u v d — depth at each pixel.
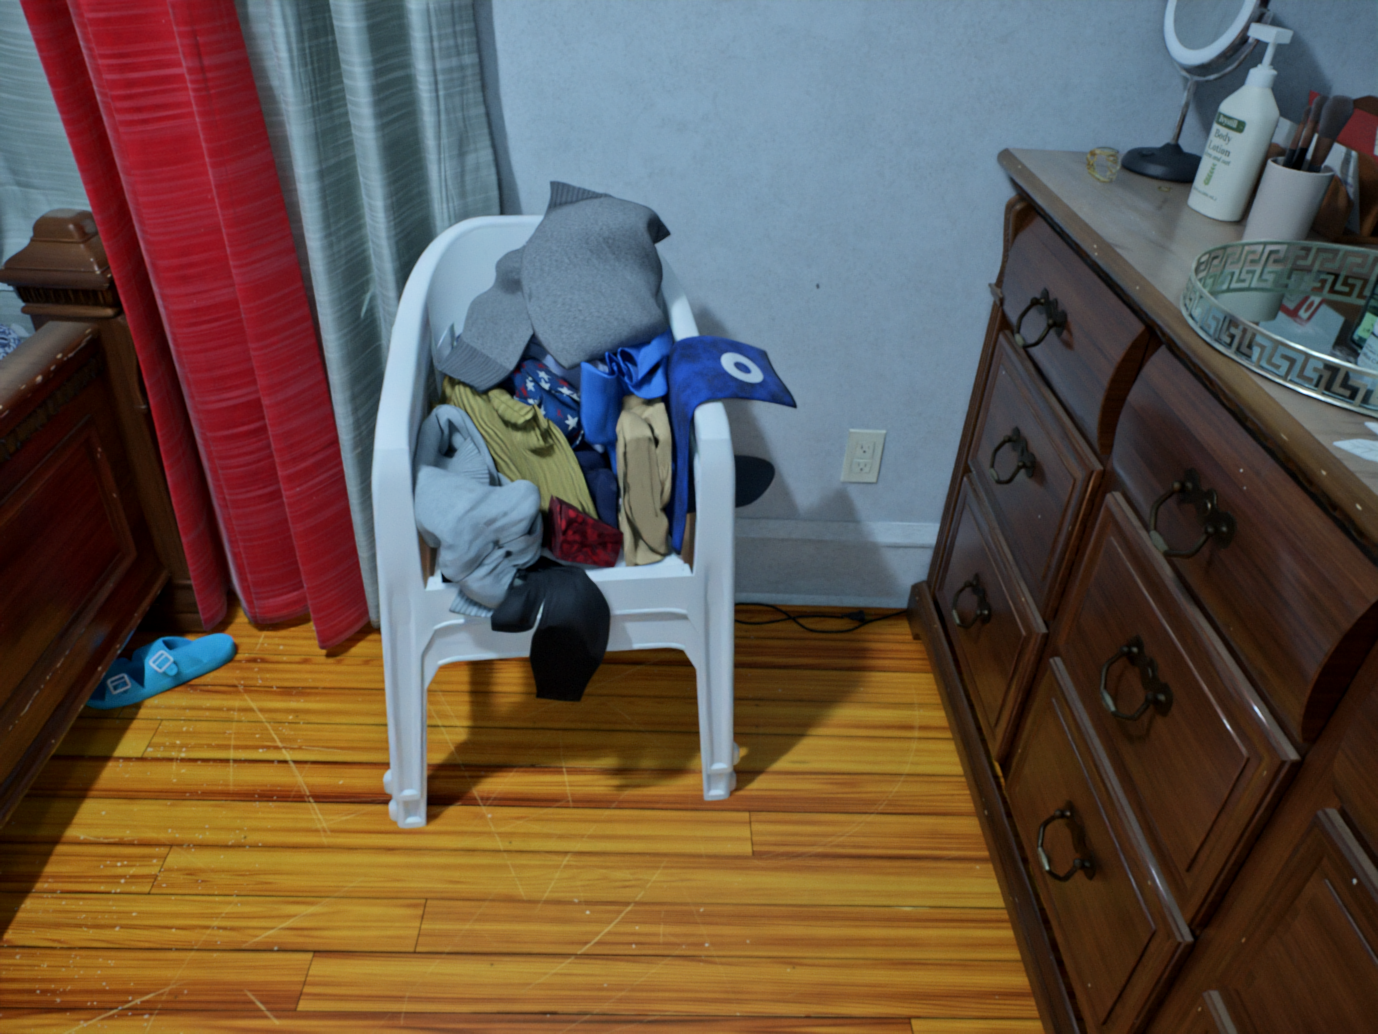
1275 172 1.141
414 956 1.380
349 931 1.406
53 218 1.479
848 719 1.800
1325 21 1.471
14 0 1.372
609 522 1.409
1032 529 1.453
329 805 1.581
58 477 1.480
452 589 1.331
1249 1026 0.908
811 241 1.646
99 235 1.523
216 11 1.296
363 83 1.365
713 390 1.326
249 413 1.655
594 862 1.522
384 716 1.744
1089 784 1.244
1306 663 0.821
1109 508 1.212
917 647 1.972
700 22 1.456
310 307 1.641
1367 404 0.835
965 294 1.704
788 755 1.721
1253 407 0.869
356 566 1.815
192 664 1.773
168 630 1.885
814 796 1.650
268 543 1.787
